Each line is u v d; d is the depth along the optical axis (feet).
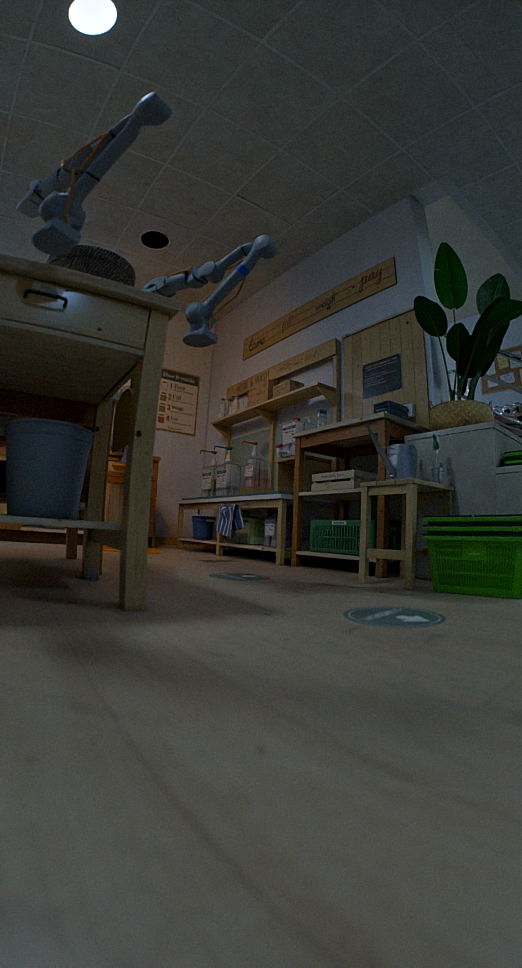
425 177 7.545
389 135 6.468
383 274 8.789
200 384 15.339
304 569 7.665
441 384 7.859
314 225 9.858
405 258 8.329
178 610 3.417
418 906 0.494
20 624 2.351
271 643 2.558
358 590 5.052
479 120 5.543
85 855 0.602
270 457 11.596
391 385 8.447
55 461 3.316
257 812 0.852
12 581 3.858
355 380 9.348
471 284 15.127
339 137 6.716
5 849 0.544
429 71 4.674
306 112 6.102
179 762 1.077
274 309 12.522
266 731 1.337
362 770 1.061
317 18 3.897
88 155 2.491
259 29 4.177
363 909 0.506
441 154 6.733
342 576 6.626
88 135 6.366
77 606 3.144
